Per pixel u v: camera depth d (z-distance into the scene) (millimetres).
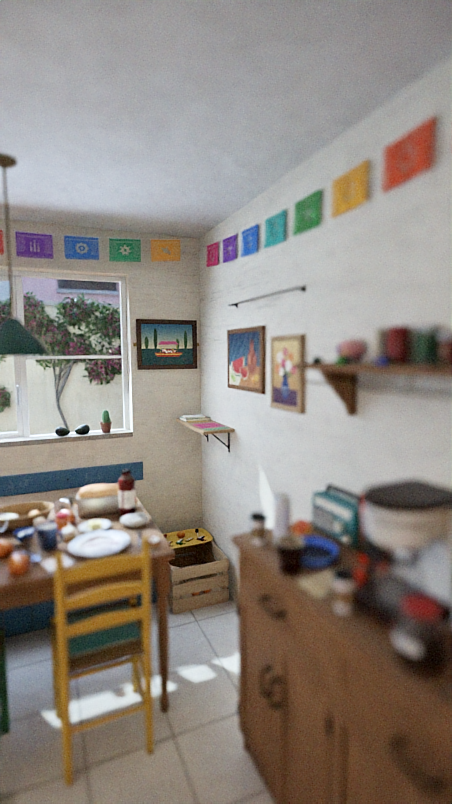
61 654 1557
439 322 1283
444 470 1289
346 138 1623
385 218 1461
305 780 1295
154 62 1225
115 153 1781
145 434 3088
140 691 1870
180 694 2035
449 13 1054
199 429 2665
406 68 1258
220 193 2238
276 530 1604
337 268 1704
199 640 2416
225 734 1820
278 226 2073
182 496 3239
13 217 2608
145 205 2412
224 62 1227
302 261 1925
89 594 1573
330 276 1747
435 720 824
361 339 1556
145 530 2083
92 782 1621
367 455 1594
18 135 1629
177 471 3206
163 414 3126
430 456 1334
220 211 2523
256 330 2312
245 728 1681
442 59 1221
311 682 1229
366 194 1539
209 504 3159
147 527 2118
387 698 951
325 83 1326
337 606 1166
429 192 1295
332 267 1733
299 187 1921
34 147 1725
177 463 3201
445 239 1252
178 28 1097
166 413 3135
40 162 1860
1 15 1051
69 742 1599
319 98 1404
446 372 1037
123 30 1102
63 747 1596
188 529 3208
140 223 2746
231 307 2649
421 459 1366
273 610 1434
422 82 1301
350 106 1451
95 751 1747
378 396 1528
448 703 864
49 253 2662
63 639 1550
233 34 1119
